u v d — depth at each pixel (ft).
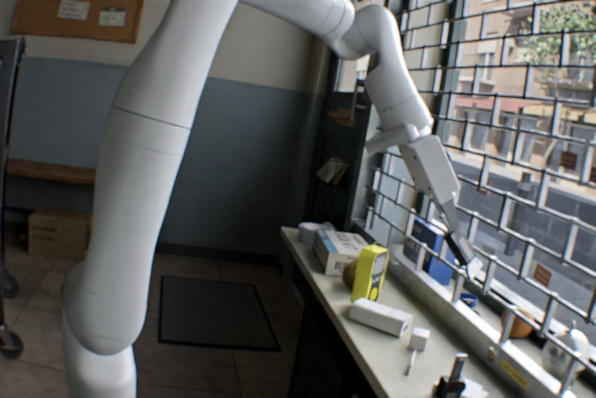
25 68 8.434
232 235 9.949
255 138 9.678
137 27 8.738
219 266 9.627
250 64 9.384
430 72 5.334
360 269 3.476
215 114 9.431
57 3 8.293
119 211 1.650
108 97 8.935
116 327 1.704
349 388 3.649
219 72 9.292
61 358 5.212
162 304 7.385
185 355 6.057
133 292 1.726
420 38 5.237
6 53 4.110
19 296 6.396
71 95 8.765
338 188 7.587
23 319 5.800
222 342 6.572
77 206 9.187
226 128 9.525
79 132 8.935
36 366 4.855
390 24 2.403
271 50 9.413
